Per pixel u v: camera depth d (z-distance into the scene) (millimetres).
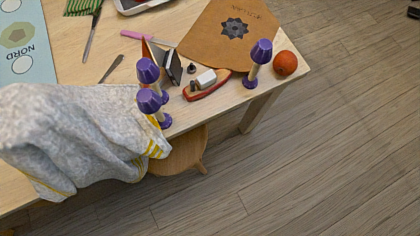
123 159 478
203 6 621
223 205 1134
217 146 1235
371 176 1184
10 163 324
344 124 1285
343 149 1235
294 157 1219
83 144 381
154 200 1136
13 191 448
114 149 448
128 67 552
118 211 1111
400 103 1338
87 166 430
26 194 446
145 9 606
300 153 1227
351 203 1136
